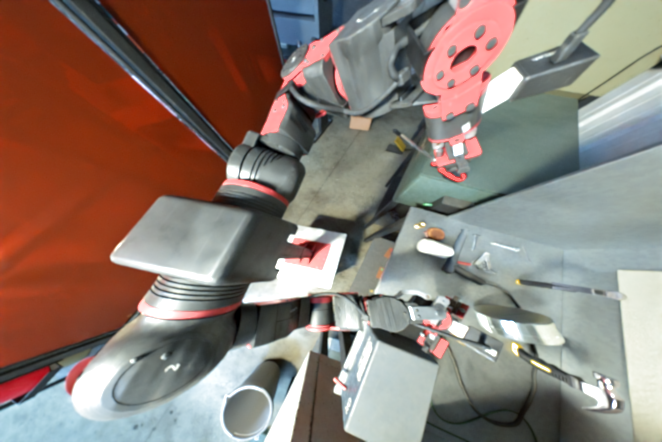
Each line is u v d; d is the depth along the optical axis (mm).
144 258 125
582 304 402
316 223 1442
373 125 1914
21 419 978
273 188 198
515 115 575
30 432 956
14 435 952
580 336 381
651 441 258
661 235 314
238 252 132
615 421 298
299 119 214
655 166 210
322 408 417
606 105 621
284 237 231
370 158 1720
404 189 603
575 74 125
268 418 764
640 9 448
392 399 295
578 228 373
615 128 558
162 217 138
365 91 173
